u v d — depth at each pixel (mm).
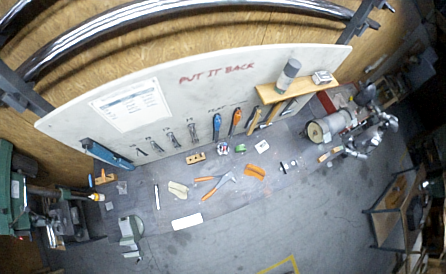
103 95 326
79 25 228
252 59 429
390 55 1136
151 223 822
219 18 451
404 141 2352
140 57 476
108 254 1283
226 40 555
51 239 648
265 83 580
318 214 1697
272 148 1076
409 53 1209
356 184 1878
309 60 518
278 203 1744
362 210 1701
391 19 538
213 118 701
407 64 1777
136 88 362
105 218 785
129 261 1300
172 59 549
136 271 1259
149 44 446
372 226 1591
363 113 1250
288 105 873
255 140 1090
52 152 647
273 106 826
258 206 1720
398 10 438
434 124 2351
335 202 1764
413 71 1817
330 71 658
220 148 944
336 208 1730
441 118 1983
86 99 305
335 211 1712
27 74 172
